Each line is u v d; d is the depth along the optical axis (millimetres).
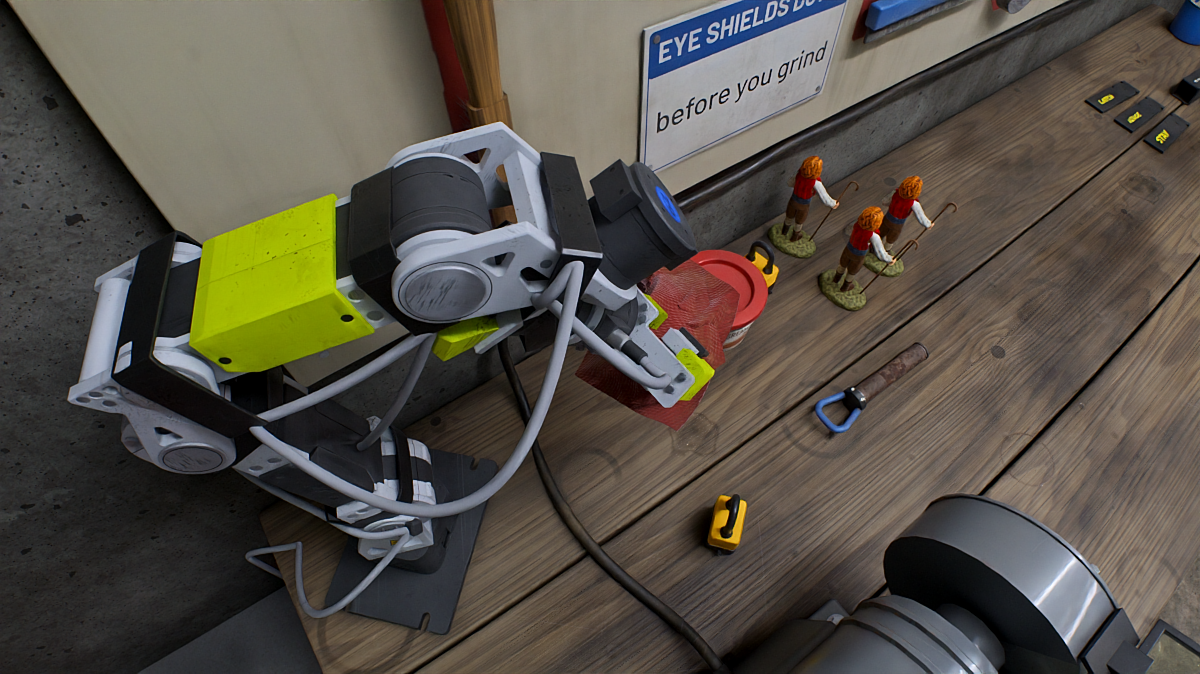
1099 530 633
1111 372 746
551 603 599
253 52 325
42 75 282
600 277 316
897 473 675
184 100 320
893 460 683
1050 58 1148
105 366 283
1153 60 1173
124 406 289
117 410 290
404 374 640
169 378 277
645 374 312
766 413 716
